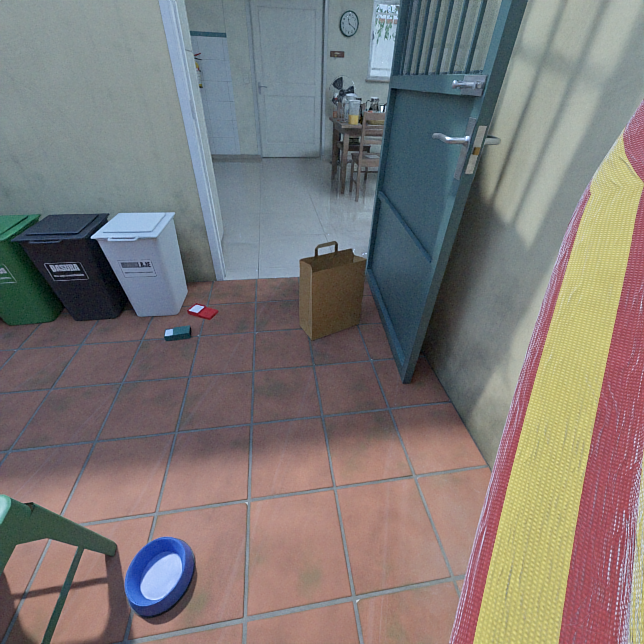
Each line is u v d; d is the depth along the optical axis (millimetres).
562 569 192
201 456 1177
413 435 1275
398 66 1545
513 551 200
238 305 1958
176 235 1836
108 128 1574
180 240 1976
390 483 1120
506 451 234
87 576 888
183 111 1572
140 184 1749
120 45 1398
